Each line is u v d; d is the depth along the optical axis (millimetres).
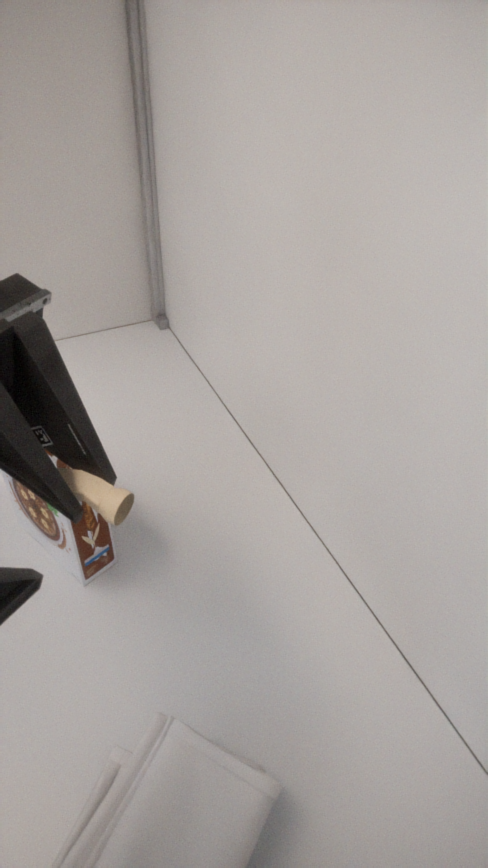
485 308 401
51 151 877
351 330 555
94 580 690
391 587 615
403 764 549
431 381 471
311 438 691
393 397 523
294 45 517
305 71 512
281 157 586
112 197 955
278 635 644
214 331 889
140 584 688
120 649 628
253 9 560
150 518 761
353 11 439
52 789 527
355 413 588
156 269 1045
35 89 823
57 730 565
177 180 862
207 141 733
